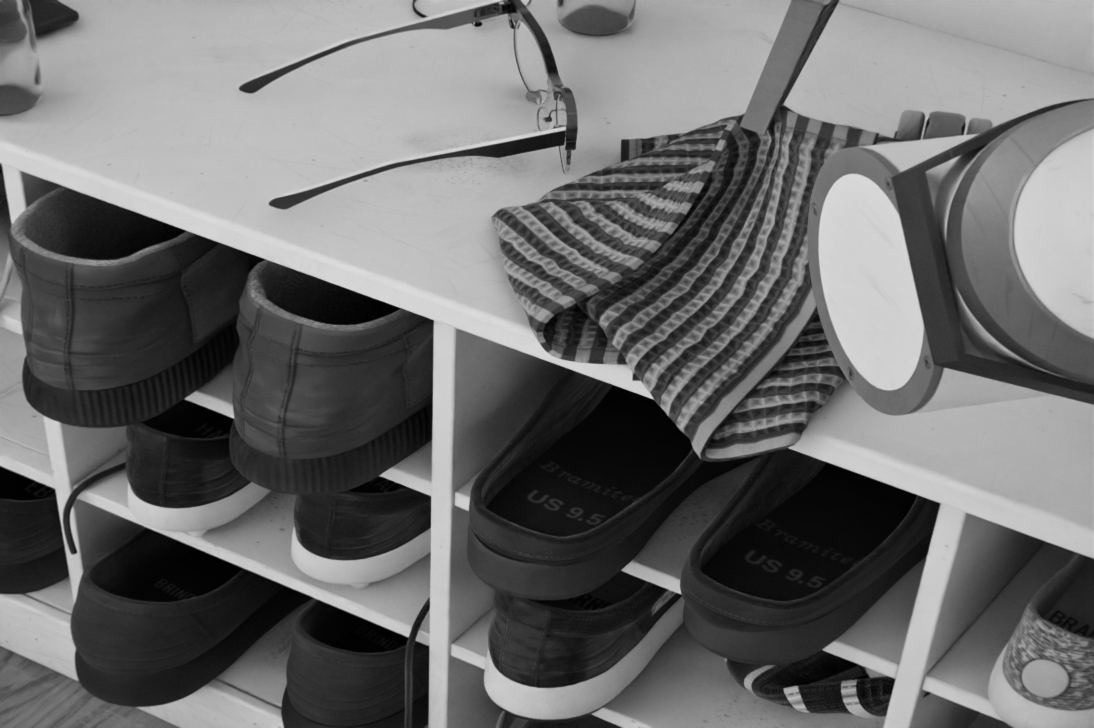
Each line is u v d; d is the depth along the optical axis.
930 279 0.811
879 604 1.158
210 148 1.186
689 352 1.045
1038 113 0.817
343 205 1.150
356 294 1.255
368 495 1.279
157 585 1.480
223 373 1.286
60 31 1.273
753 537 1.153
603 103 1.233
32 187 1.236
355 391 1.160
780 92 1.038
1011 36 1.282
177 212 1.148
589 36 1.287
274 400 1.161
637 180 1.148
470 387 1.171
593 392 1.223
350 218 1.141
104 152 1.180
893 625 1.147
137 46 1.263
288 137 1.197
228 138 1.194
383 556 1.317
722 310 1.060
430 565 1.359
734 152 1.081
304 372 1.149
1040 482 1.001
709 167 1.062
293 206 1.148
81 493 1.405
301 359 1.142
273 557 1.360
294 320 1.135
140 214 1.275
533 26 1.204
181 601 1.388
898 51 1.285
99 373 1.216
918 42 1.294
